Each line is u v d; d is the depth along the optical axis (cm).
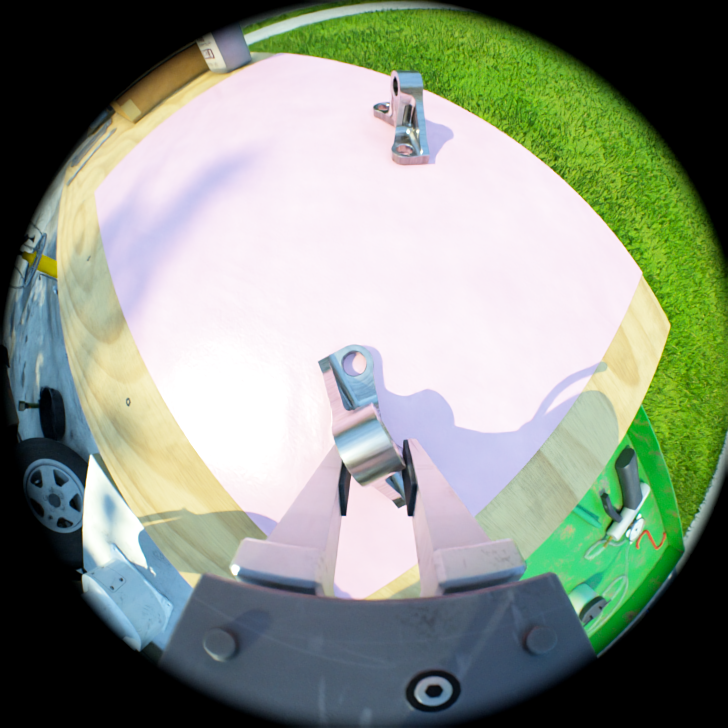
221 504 15.0
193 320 16.2
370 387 14.5
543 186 16.8
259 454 15.2
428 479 8.8
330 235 16.5
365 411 9.6
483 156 17.2
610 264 15.9
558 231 16.3
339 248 16.4
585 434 14.8
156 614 16.7
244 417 15.5
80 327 16.9
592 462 14.5
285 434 15.3
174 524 14.8
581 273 15.9
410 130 16.2
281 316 16.0
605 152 101.6
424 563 6.5
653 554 28.2
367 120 17.9
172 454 15.4
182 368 15.9
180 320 16.3
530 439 14.8
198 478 15.2
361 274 16.2
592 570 29.6
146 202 18.0
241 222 16.9
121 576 16.6
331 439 15.2
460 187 16.8
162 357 16.1
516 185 16.8
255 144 18.0
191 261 16.8
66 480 67.5
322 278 16.2
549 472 14.6
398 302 15.9
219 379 15.8
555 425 14.9
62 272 18.2
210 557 14.5
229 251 16.7
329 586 5.4
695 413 83.8
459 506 7.3
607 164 105.4
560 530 31.3
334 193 16.9
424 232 16.4
